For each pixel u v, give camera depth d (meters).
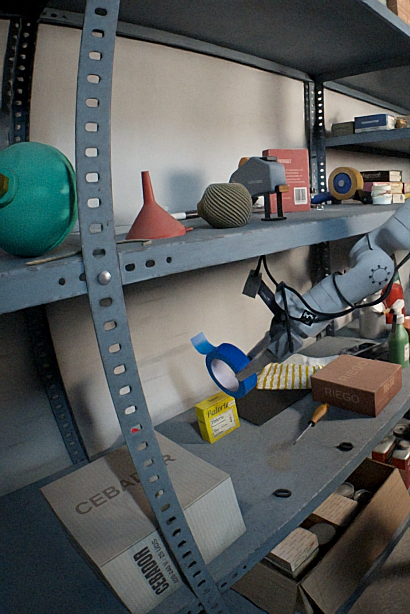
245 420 0.898
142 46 0.787
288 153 0.931
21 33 0.500
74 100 0.656
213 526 0.468
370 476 1.196
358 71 1.283
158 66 0.838
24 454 0.531
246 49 1.037
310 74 1.350
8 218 0.268
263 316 1.229
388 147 1.809
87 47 0.283
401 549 1.097
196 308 0.995
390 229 0.688
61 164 0.320
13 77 0.508
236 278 1.125
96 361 0.726
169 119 0.889
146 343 0.851
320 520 1.010
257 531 0.533
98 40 0.292
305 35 0.978
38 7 0.513
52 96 0.608
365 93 1.696
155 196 0.873
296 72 1.282
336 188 1.281
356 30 0.966
